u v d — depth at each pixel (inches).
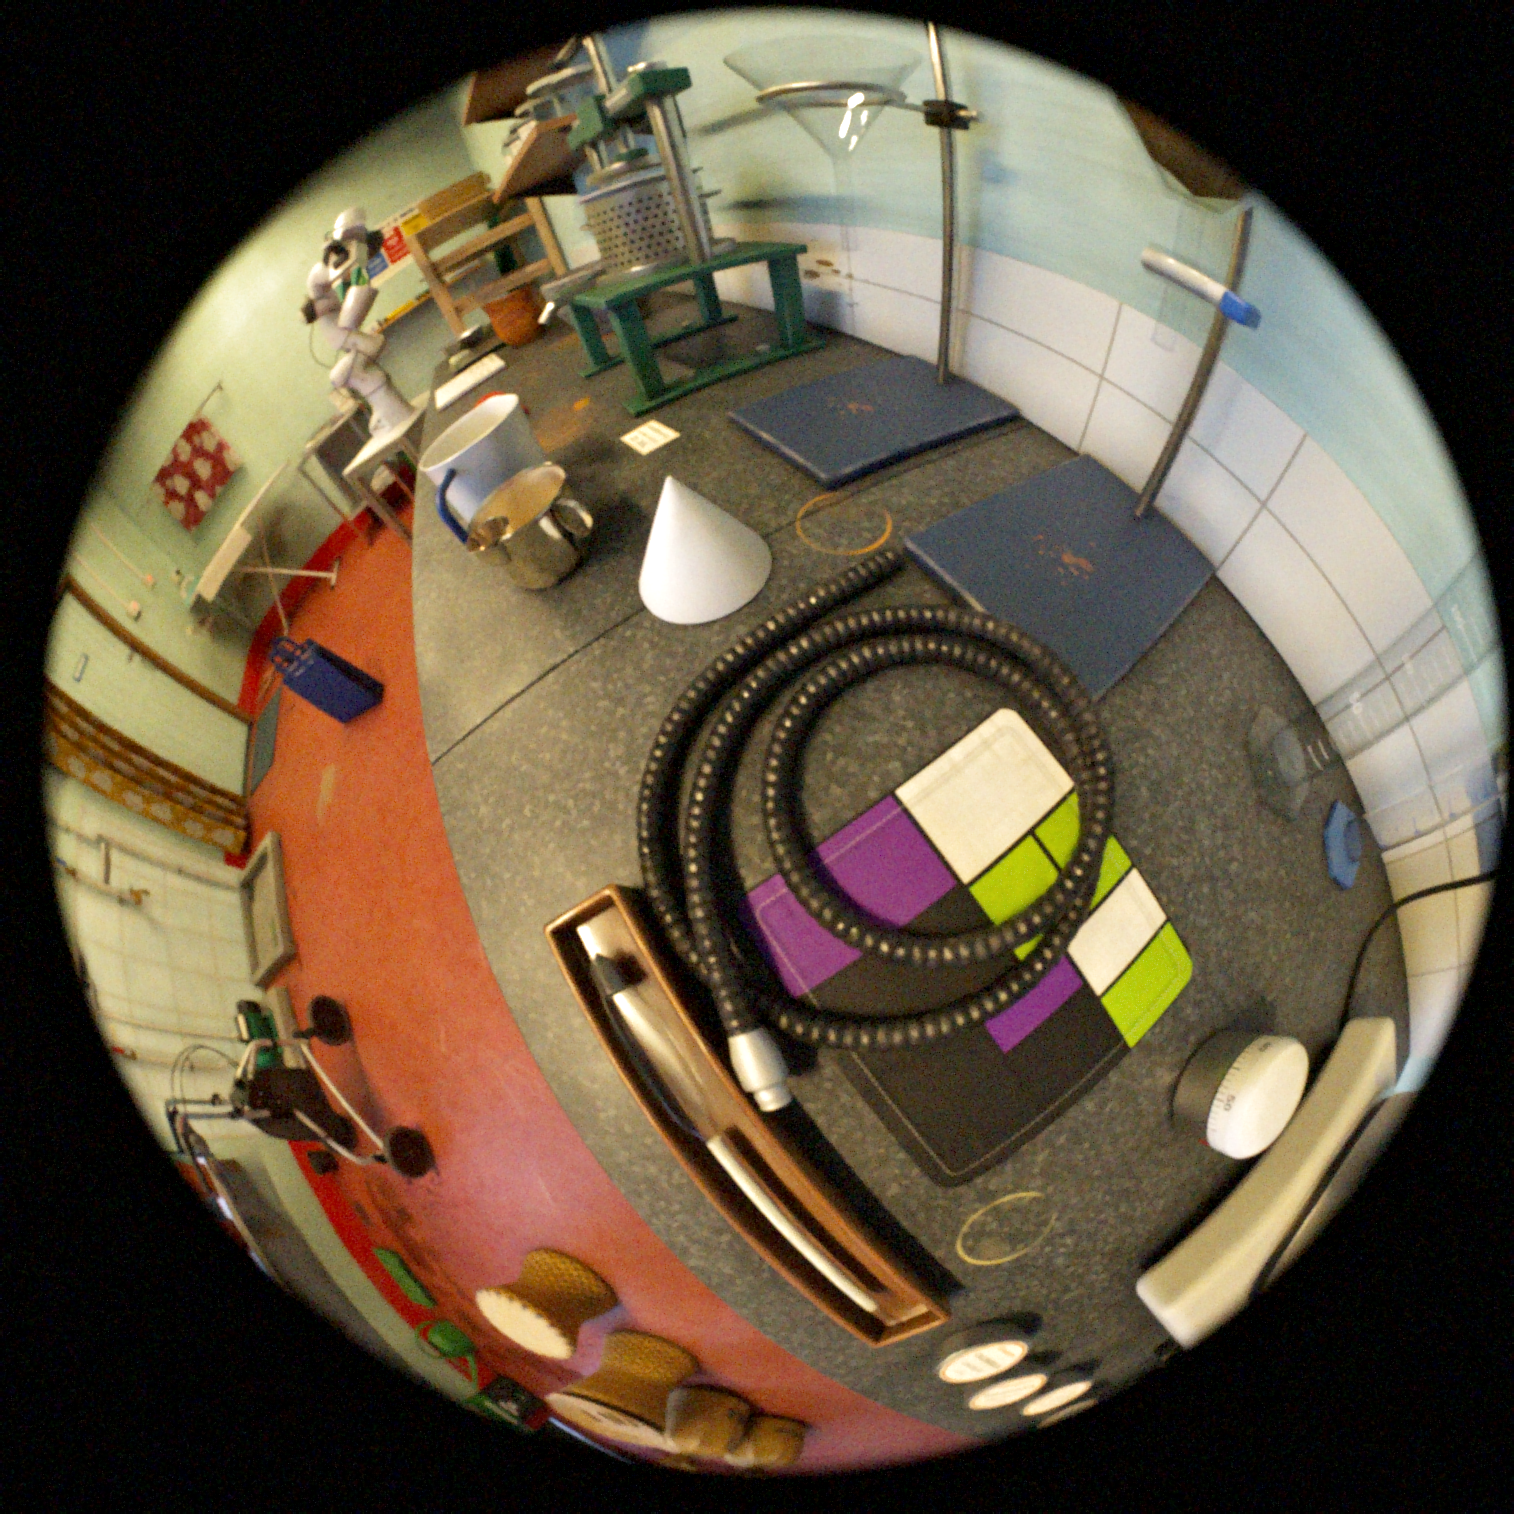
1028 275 7.19
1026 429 11.67
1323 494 3.89
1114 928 6.49
